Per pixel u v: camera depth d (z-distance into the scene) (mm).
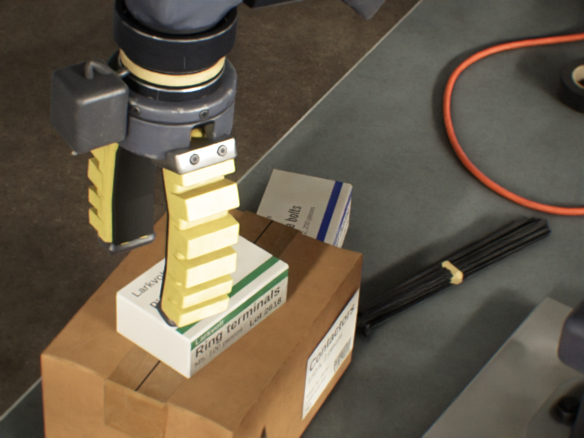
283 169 1452
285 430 1169
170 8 592
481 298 1343
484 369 1259
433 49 1602
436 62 1586
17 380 2314
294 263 1198
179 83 621
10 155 2684
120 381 1100
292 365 1137
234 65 2903
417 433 1230
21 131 2732
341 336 1216
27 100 2796
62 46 2918
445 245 1389
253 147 2734
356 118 1513
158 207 2608
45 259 2504
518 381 1252
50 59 2887
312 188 1364
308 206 1347
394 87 1552
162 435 1105
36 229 2553
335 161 1465
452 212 1422
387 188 1441
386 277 1356
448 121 1508
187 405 1088
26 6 3006
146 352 1122
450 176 1458
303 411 1191
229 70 645
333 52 2949
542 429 1154
